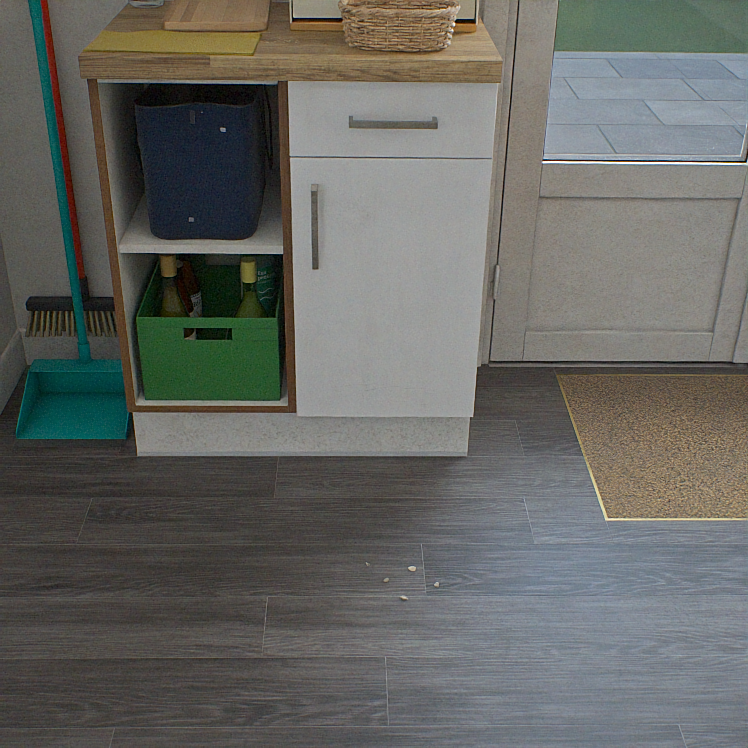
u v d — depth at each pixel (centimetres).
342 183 194.7
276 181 236.2
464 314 209.2
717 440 241.2
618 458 234.2
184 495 219.6
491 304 261.6
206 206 201.5
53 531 208.6
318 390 217.4
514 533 210.4
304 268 203.3
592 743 165.2
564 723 168.6
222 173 198.3
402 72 182.0
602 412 250.9
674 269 259.6
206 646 182.0
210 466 228.8
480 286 206.1
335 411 220.2
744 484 226.4
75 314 242.1
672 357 270.6
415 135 190.3
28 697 171.5
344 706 170.9
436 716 169.4
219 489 221.6
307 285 205.1
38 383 252.0
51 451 232.8
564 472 229.1
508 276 257.7
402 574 199.2
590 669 178.9
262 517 213.6
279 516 214.0
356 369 215.1
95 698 171.5
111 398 252.1
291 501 218.4
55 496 218.6
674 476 228.5
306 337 211.0
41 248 251.1
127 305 212.2
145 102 204.0
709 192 247.8
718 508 218.8
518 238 252.7
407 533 209.9
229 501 218.1
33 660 178.5
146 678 175.4
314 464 230.1
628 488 224.4
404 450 232.9
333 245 201.0
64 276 255.0
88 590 193.9
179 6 208.4
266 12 204.7
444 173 194.1
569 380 263.9
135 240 205.6
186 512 214.6
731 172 245.4
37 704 170.2
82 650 180.7
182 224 203.6
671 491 223.7
